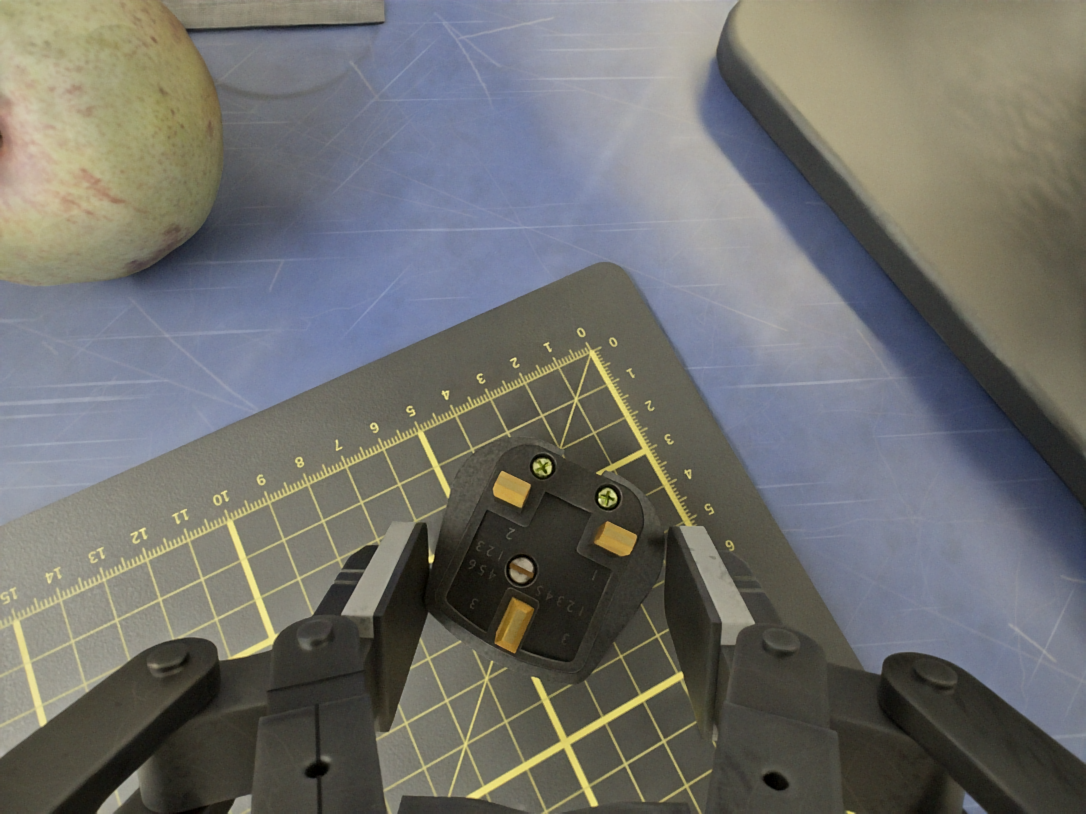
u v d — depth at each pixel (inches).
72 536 5.92
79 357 6.54
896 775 3.27
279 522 6.04
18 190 4.84
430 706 5.64
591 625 5.15
